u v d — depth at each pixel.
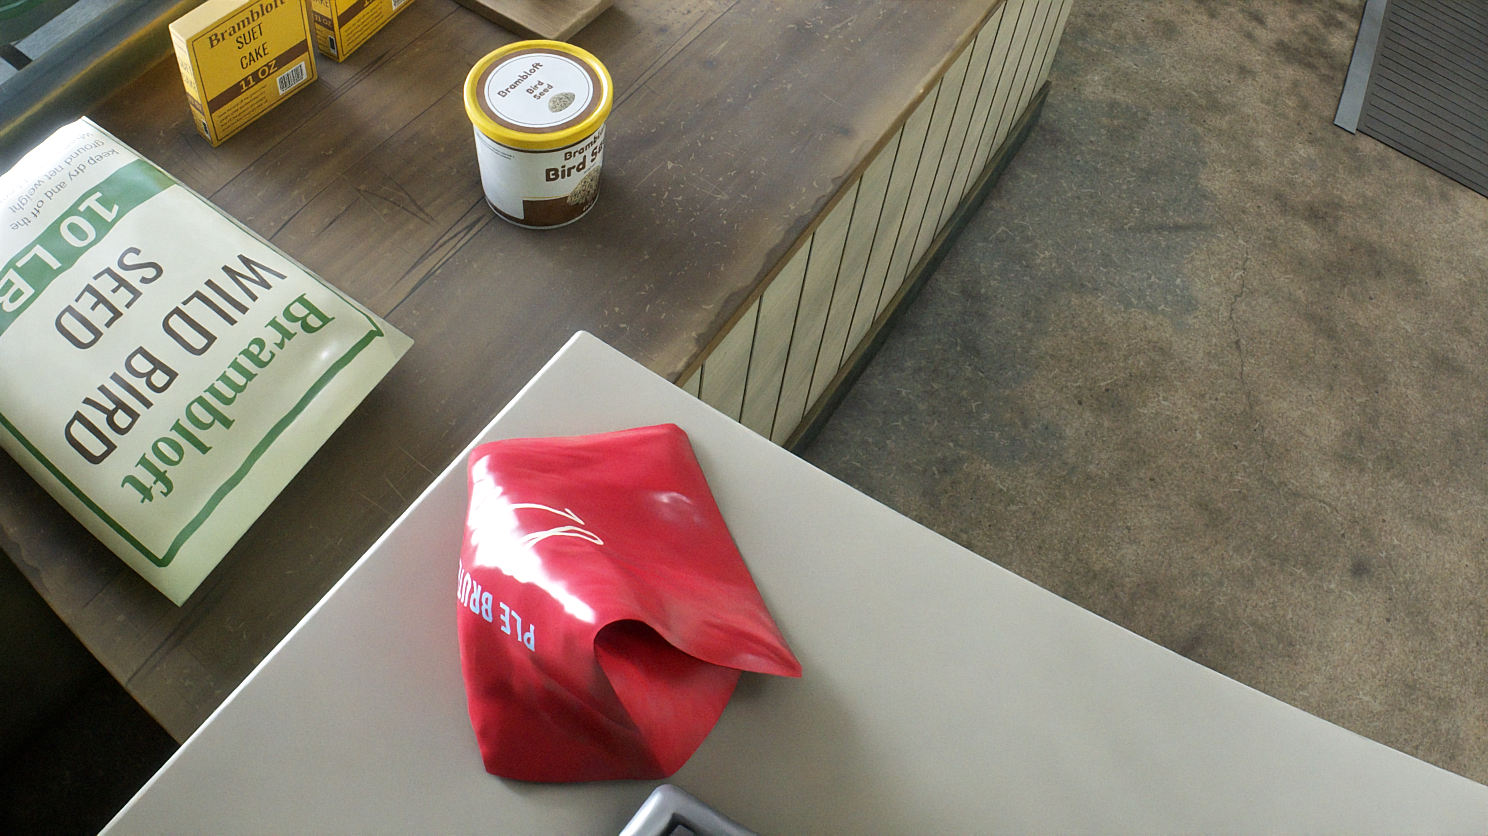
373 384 0.758
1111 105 2.094
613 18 1.146
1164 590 1.396
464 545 0.396
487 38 1.101
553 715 0.365
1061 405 1.603
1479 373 1.719
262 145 0.961
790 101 1.091
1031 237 1.833
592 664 0.333
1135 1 2.346
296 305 0.748
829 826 0.367
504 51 0.927
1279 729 0.406
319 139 0.976
